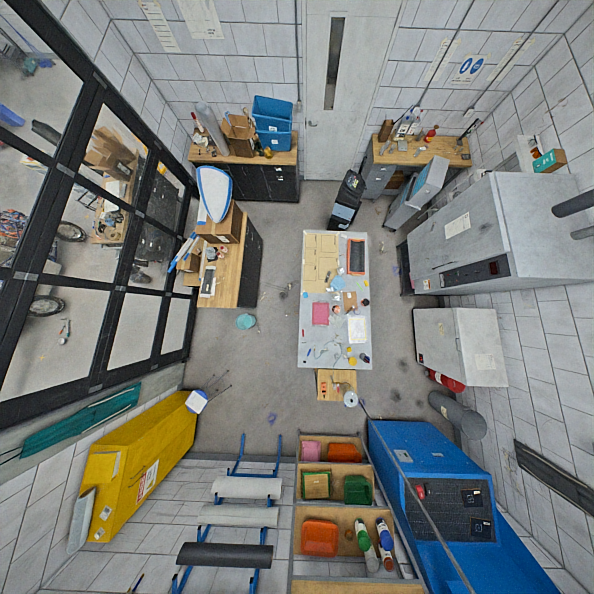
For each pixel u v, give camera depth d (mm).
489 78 1785
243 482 1840
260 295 2821
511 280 1346
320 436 2323
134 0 1400
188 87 1951
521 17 1413
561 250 1266
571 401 1377
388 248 2996
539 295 1596
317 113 2167
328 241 2047
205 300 1901
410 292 2545
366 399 2518
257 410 2483
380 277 2891
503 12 1394
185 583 1240
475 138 2278
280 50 1648
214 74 1835
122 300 1645
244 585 1242
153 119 1937
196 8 1429
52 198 1171
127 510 1456
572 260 1251
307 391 2537
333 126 2313
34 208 1100
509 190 1368
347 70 1769
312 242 2044
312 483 1813
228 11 1439
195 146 2320
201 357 2625
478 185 1496
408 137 2291
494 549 1460
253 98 2035
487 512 1534
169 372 2301
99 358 1473
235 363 2610
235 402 2503
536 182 1385
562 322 1444
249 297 2371
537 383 1586
